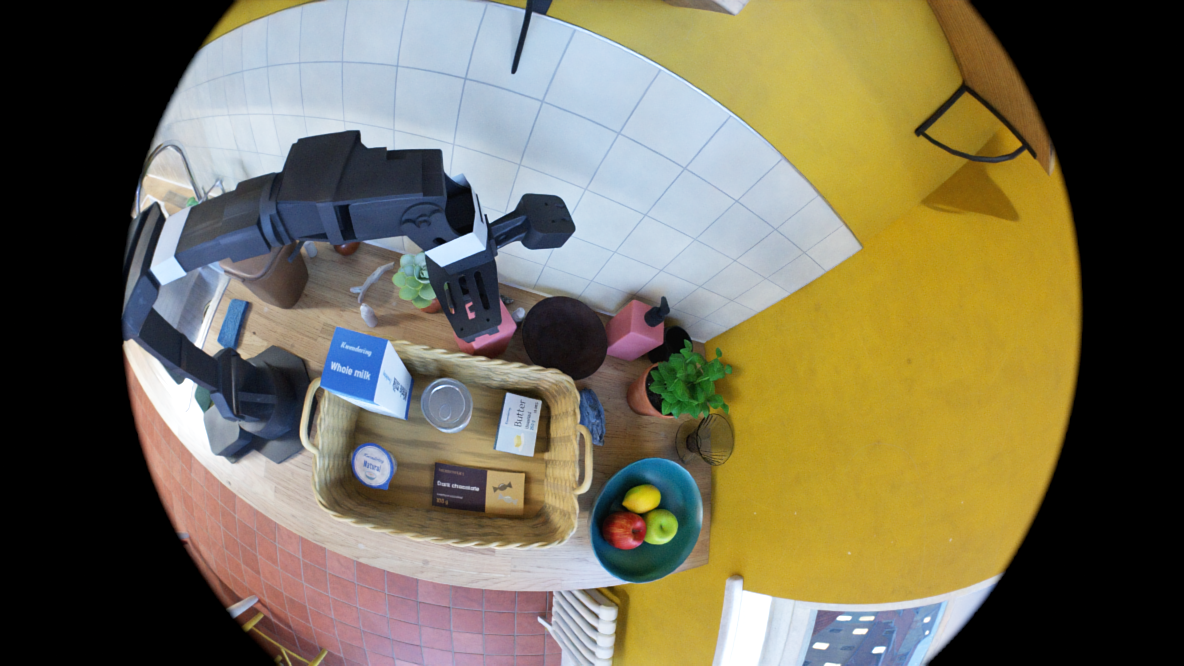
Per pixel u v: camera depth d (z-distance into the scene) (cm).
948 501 13.1
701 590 46.7
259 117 16.8
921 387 25.5
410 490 34.7
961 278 20.8
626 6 18.1
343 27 13.0
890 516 21.7
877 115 20.7
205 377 9.9
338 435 28.4
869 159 26.8
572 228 25.6
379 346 25.8
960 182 19.2
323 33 12.1
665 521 44.5
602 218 43.8
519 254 52.2
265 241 8.4
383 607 55.2
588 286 60.1
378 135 28.8
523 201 23.4
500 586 32.9
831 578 24.3
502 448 41.9
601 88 26.2
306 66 14.8
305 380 32.0
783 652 25.0
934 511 14.6
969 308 19.0
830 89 20.8
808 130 26.7
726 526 51.1
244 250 7.4
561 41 21.3
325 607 35.9
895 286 33.7
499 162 35.1
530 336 56.1
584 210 42.5
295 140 24.5
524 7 18.0
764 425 53.8
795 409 48.1
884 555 18.5
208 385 10.3
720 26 18.5
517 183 38.3
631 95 26.7
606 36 21.3
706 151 32.0
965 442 14.6
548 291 62.6
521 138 32.0
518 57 22.0
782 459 46.5
